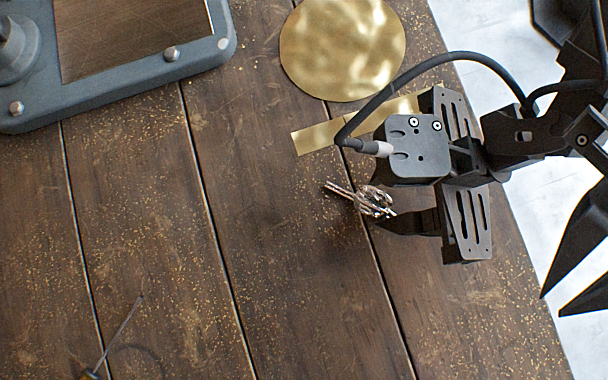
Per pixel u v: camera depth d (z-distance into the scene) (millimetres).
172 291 561
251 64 635
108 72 601
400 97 620
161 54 606
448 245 463
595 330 608
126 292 561
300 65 632
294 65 633
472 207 478
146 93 627
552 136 401
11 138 614
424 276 563
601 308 346
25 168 603
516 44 715
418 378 534
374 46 638
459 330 547
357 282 563
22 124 592
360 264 568
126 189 594
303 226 581
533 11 722
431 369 536
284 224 582
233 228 581
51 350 542
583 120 332
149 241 577
